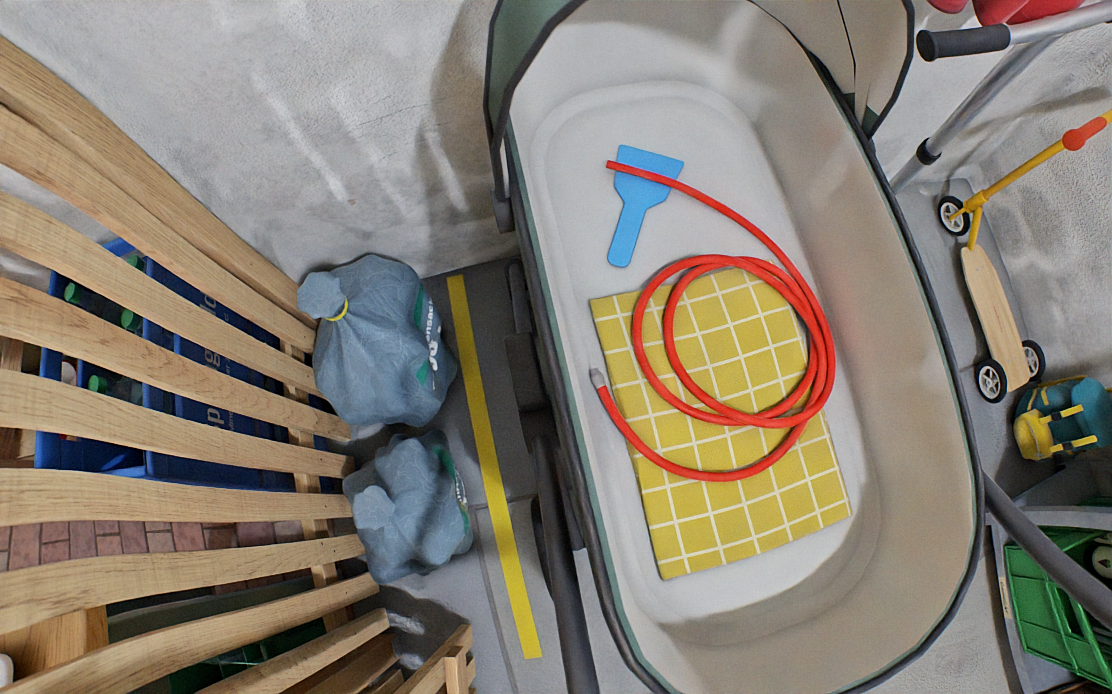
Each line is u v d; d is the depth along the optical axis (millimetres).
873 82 444
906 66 374
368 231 1069
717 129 710
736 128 710
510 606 1116
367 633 951
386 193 959
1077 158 940
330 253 1123
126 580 391
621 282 652
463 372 1258
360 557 1148
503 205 494
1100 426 882
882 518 554
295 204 914
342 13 559
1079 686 875
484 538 1158
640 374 615
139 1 419
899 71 391
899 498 522
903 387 500
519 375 641
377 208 997
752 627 537
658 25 629
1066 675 895
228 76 573
